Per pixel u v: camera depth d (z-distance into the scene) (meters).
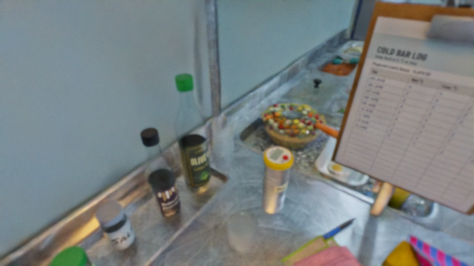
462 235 0.480
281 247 0.461
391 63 0.350
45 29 0.339
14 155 0.360
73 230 0.453
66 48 0.368
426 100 0.347
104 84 0.434
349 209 0.530
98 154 0.471
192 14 0.543
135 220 0.507
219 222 0.505
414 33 0.319
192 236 0.480
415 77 0.341
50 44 0.350
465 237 0.477
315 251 0.446
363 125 0.419
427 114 0.354
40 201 0.412
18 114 0.347
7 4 0.302
